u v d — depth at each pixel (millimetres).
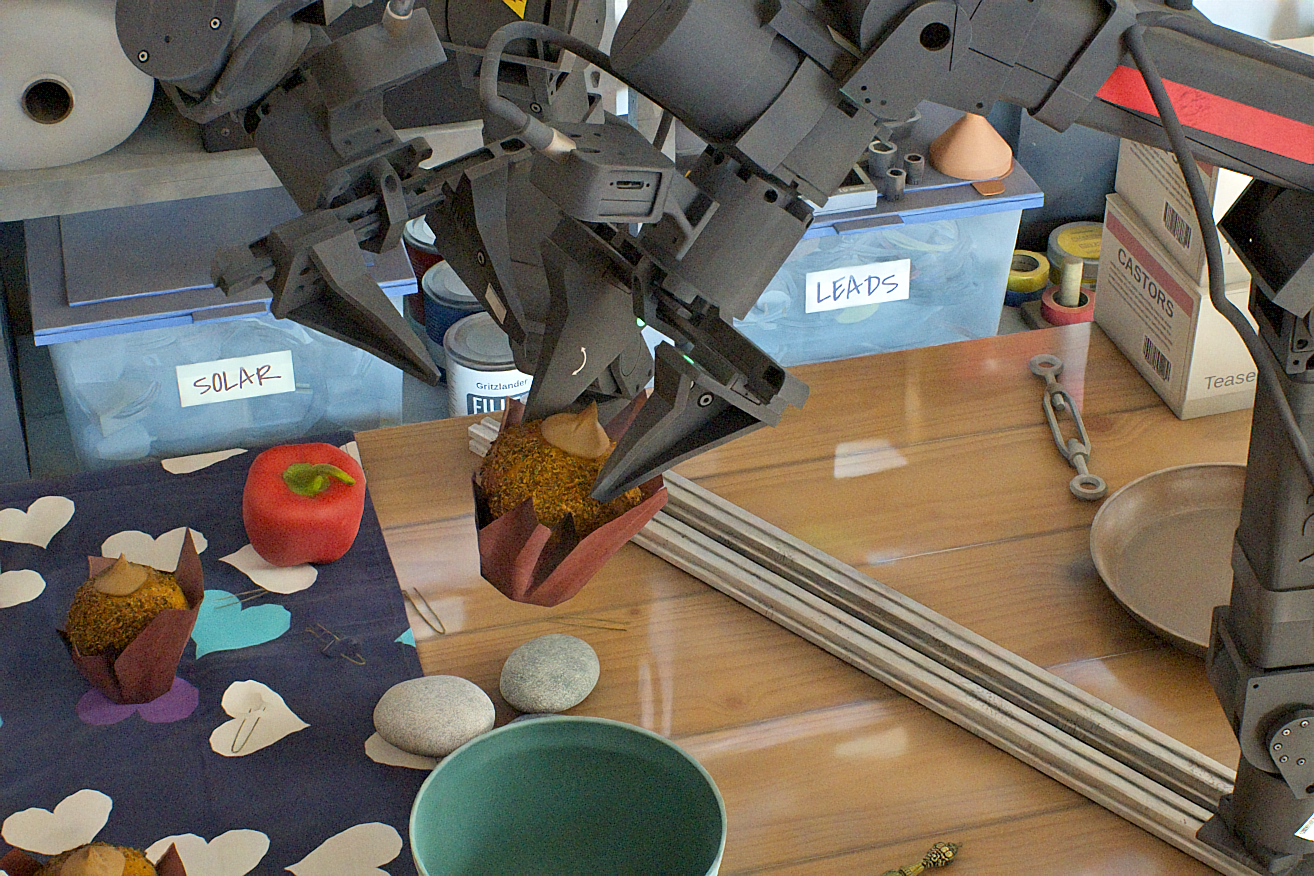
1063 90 984
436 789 1217
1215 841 1289
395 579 1522
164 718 1411
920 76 964
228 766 1375
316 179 1054
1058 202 2589
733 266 996
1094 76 980
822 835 1330
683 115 984
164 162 2065
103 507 1588
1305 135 1014
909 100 970
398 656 1458
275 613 1490
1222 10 2742
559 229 1054
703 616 1493
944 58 961
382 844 1323
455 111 2114
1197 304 1621
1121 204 1718
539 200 1403
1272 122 1009
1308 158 1021
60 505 1590
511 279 1066
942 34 974
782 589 1487
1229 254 1606
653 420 989
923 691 1420
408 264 2249
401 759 1381
